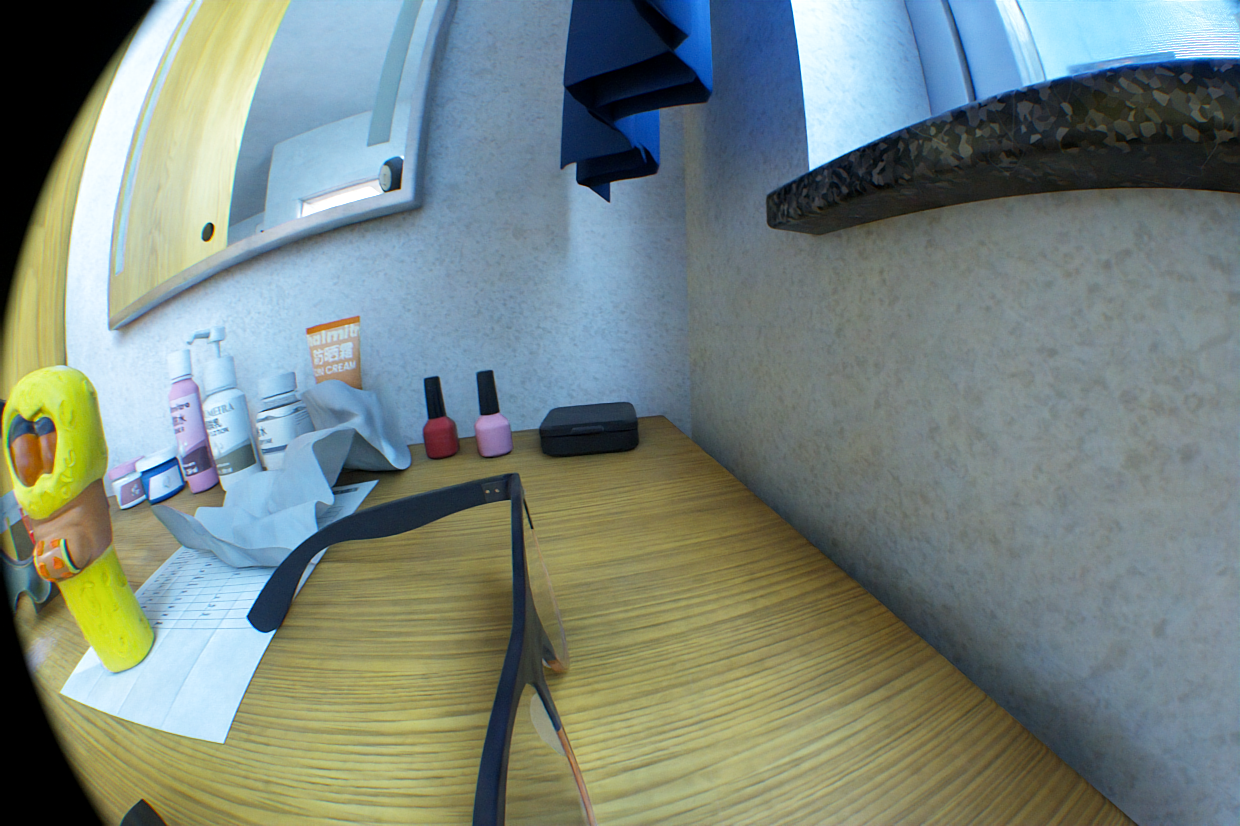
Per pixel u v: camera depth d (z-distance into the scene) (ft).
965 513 0.402
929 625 0.458
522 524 0.297
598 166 0.678
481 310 1.074
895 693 0.287
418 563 0.481
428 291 0.995
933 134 0.247
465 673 0.309
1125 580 0.207
